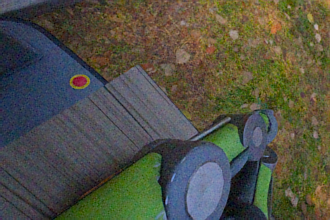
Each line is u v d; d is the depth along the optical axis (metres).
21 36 0.574
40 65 0.581
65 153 0.201
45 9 0.778
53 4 0.781
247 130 0.073
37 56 0.577
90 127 0.216
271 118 0.095
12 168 0.181
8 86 0.540
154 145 0.058
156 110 0.256
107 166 0.217
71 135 0.206
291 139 1.375
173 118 0.265
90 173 0.208
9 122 0.527
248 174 0.081
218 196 0.053
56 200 0.192
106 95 0.230
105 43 0.882
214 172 0.053
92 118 0.218
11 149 0.183
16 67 0.550
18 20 0.578
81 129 0.211
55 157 0.197
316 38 1.813
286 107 1.417
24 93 0.552
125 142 0.230
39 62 0.581
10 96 0.538
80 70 0.627
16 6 0.694
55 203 0.191
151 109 0.253
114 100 0.233
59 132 0.202
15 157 0.184
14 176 0.181
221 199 0.054
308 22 1.801
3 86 0.535
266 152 0.100
